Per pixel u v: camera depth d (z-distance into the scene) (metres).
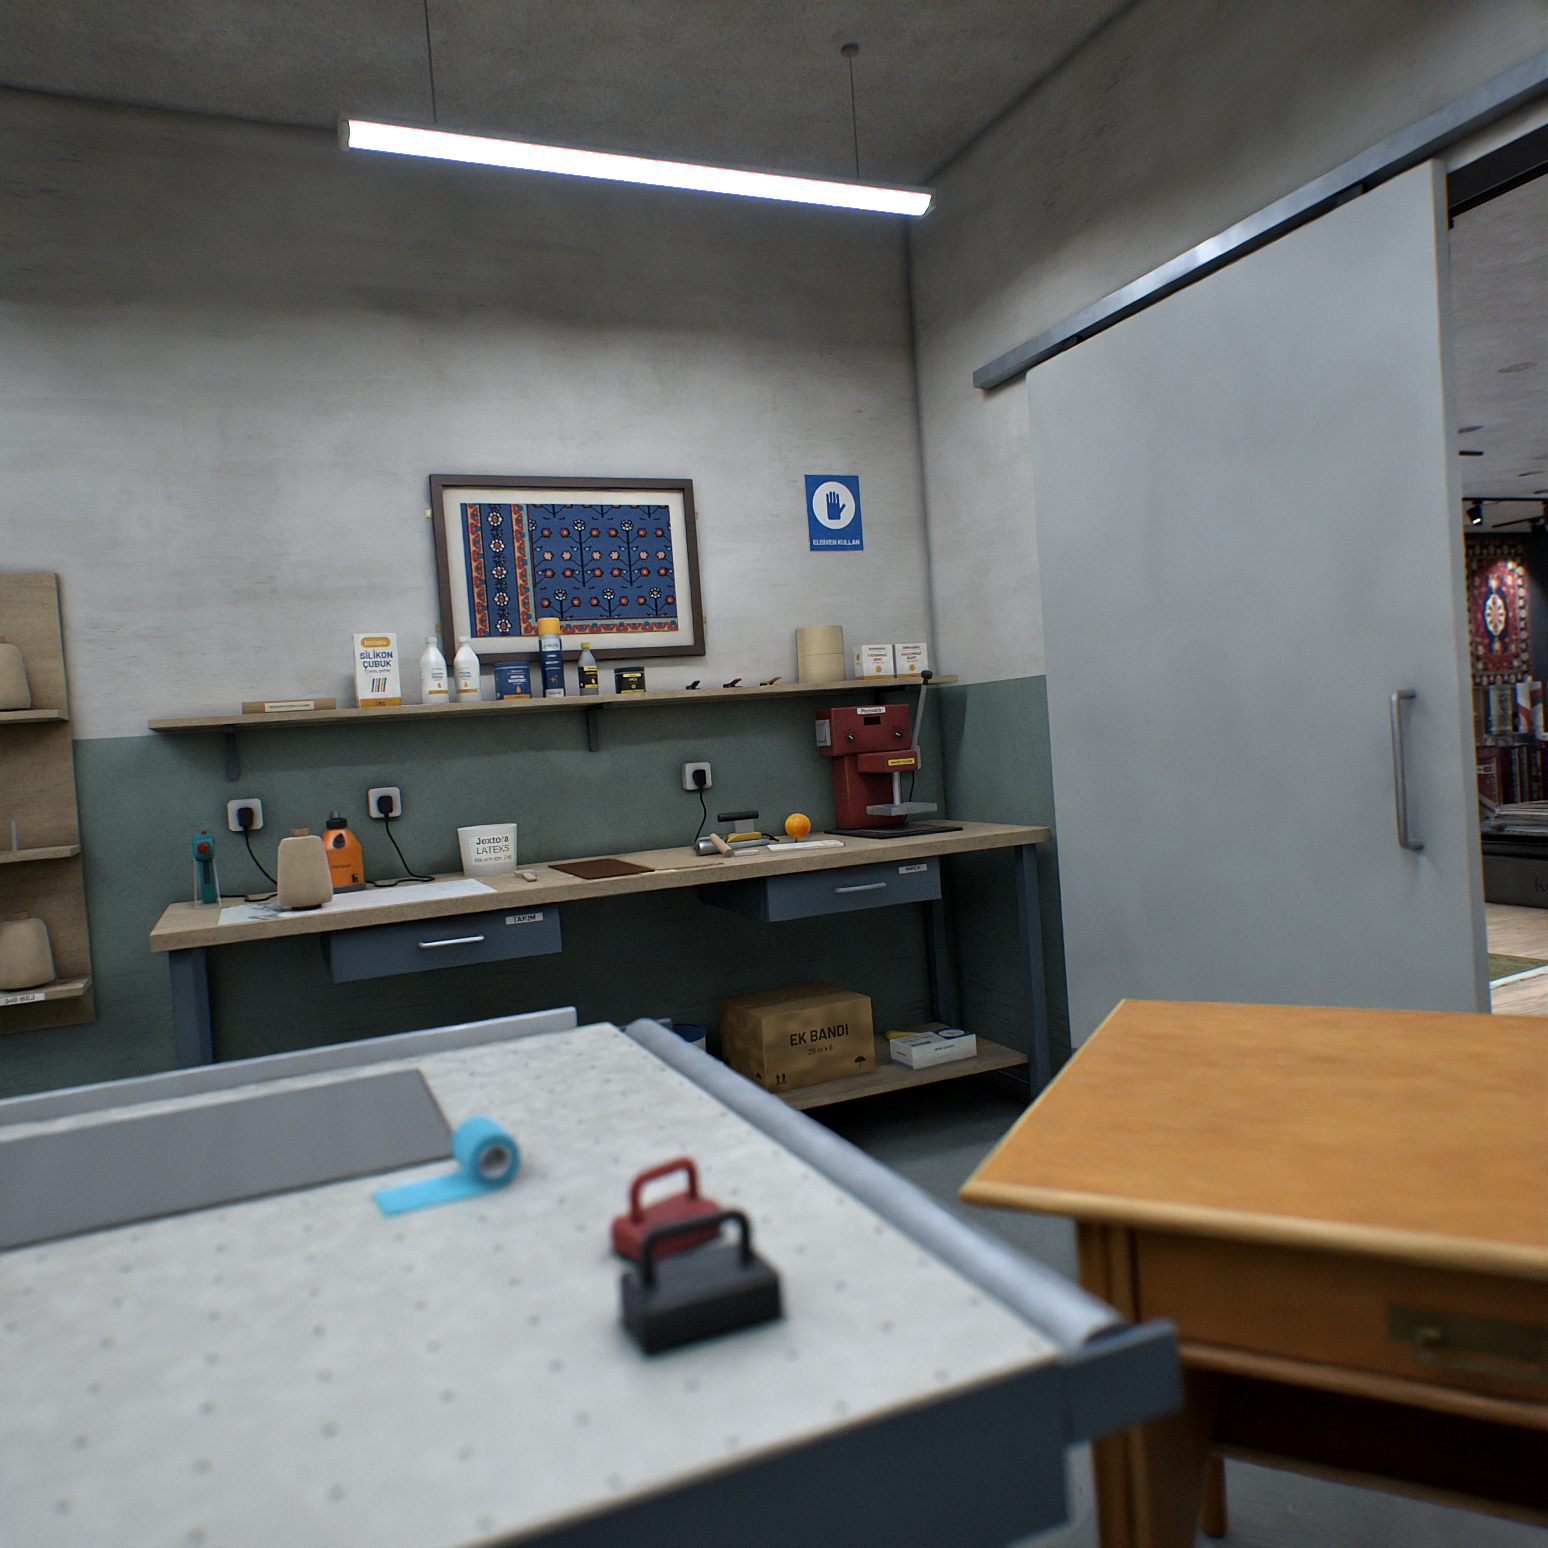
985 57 3.237
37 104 3.097
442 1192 1.198
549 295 3.608
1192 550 2.904
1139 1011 1.889
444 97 3.238
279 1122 1.464
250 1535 0.691
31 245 3.089
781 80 3.272
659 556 3.728
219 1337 0.933
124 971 3.161
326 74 3.097
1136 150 3.056
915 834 3.556
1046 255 3.413
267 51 2.984
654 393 3.736
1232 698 2.822
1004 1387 0.804
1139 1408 0.848
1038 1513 0.814
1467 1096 1.400
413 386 3.452
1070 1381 0.825
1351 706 2.522
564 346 3.625
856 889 3.262
